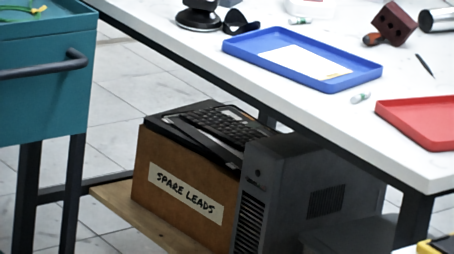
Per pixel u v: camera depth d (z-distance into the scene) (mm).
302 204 2885
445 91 2475
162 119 3184
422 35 2772
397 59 2608
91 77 2632
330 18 2787
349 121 2272
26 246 3246
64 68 2490
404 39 2673
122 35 4931
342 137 2234
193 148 3096
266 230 2838
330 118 2273
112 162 3897
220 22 2620
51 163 3835
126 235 3492
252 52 2522
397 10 2675
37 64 2535
